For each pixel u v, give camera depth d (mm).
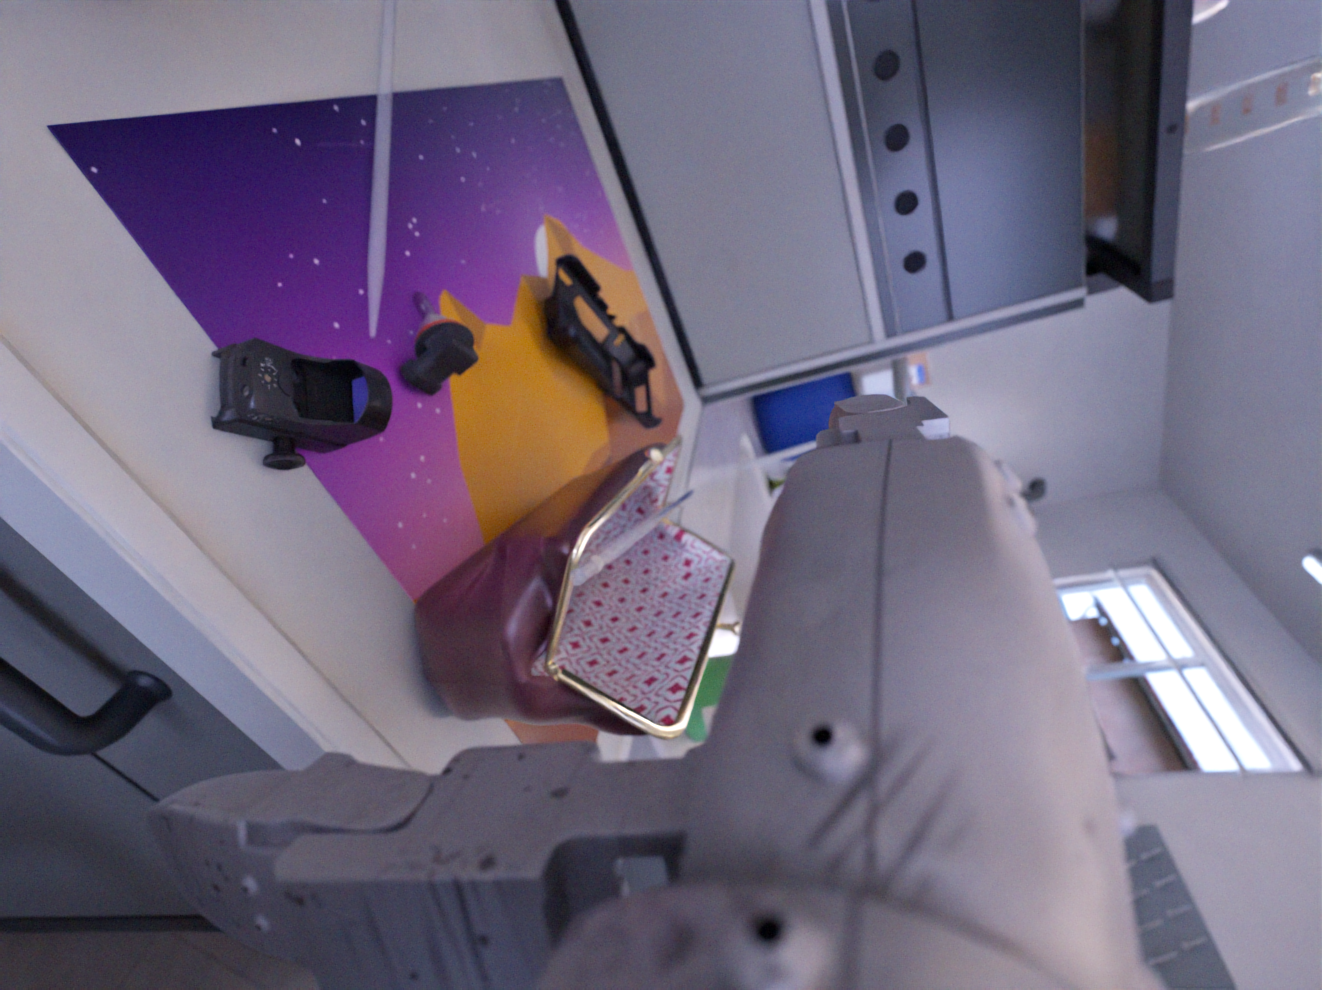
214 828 87
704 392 965
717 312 898
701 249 852
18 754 353
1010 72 698
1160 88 613
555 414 495
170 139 238
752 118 757
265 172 276
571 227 611
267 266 267
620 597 438
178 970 936
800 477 96
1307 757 2750
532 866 68
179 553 209
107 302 206
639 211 837
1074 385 4061
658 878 765
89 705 311
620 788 78
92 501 189
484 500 380
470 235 429
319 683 248
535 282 510
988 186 764
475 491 374
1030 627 60
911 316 864
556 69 670
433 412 352
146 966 901
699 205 820
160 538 204
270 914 86
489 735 342
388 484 307
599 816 74
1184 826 2742
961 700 56
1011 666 57
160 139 234
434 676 289
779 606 71
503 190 490
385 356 324
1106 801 54
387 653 287
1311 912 2390
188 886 97
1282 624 3312
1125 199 754
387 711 280
